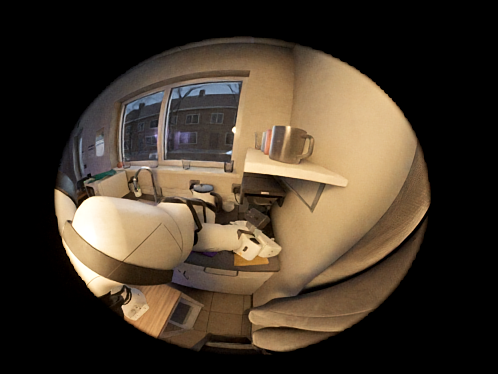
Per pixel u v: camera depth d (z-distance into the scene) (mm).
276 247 354
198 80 567
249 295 931
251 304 795
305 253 362
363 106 116
